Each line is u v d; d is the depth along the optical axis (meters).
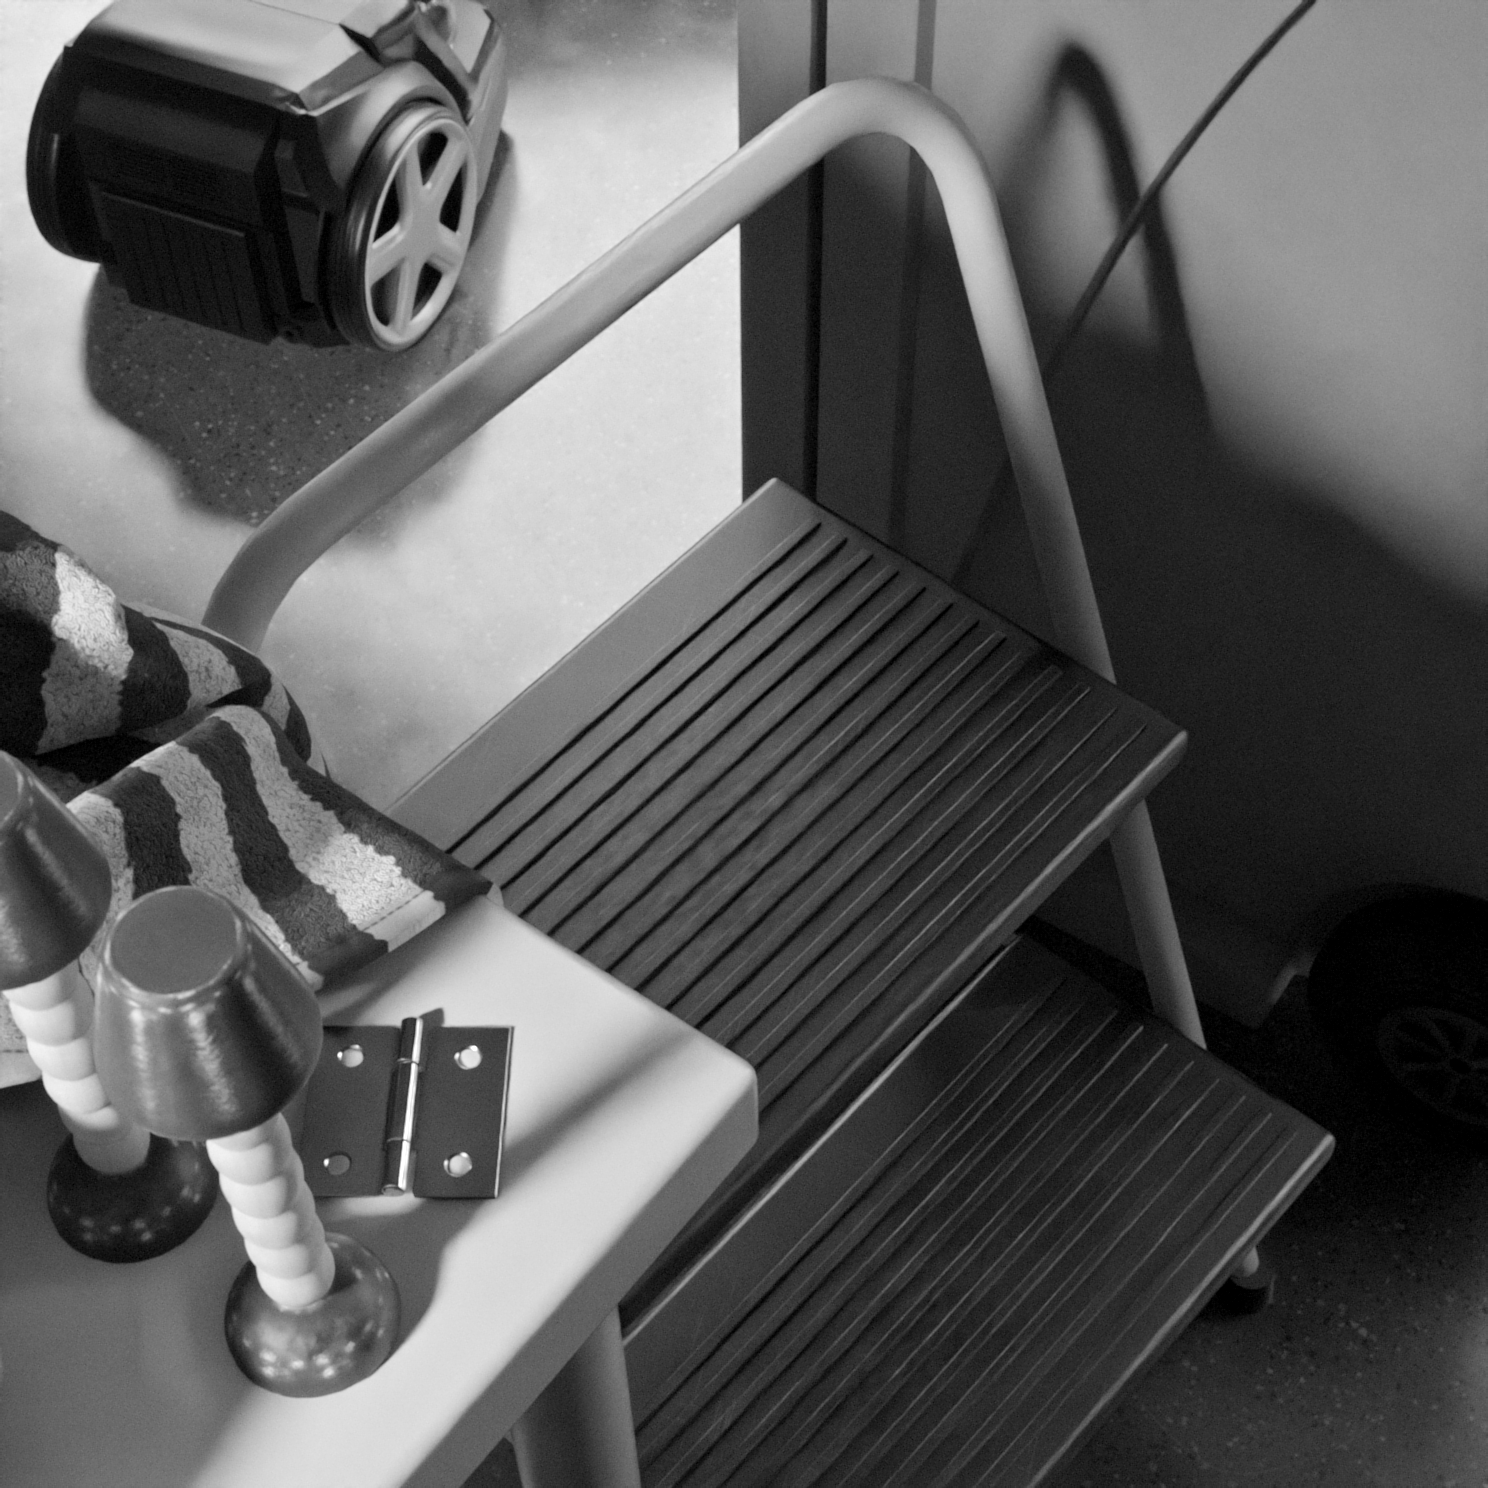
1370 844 1.560
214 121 1.937
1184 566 1.482
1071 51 1.249
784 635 1.313
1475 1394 1.583
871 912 1.219
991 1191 1.401
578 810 1.253
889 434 1.487
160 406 2.069
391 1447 0.661
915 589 1.326
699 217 1.046
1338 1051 1.653
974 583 1.595
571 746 1.277
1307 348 1.321
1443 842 1.523
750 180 1.058
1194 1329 1.610
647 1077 0.719
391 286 2.056
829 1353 1.349
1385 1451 1.564
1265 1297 1.604
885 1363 1.348
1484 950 1.523
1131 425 1.428
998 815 1.246
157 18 1.957
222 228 1.971
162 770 0.725
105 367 2.095
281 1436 0.663
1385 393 1.314
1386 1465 1.559
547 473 2.020
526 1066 0.722
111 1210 0.683
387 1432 0.663
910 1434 1.326
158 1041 0.545
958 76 1.298
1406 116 1.194
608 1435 0.852
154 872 0.706
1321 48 1.194
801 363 1.487
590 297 1.021
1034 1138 1.417
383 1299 0.671
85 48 1.955
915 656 1.304
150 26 1.951
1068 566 1.274
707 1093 0.716
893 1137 1.421
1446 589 1.383
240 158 1.925
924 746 1.270
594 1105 0.715
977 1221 1.392
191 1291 0.686
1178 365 1.378
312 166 1.943
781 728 1.281
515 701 1.294
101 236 2.091
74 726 0.766
